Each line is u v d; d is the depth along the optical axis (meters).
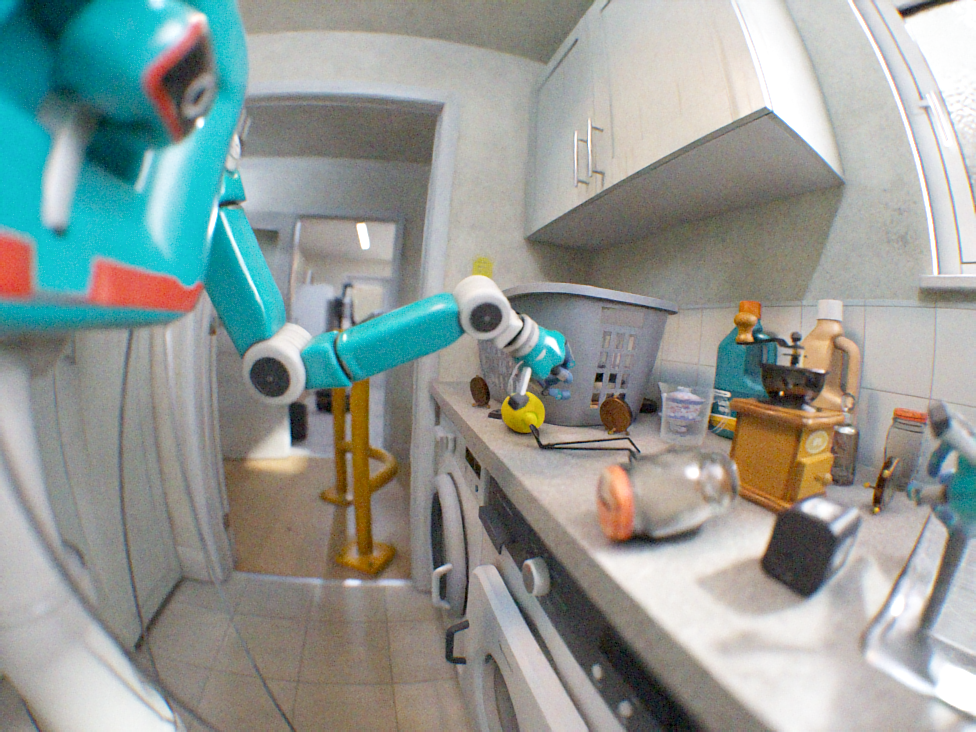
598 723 0.252
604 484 0.287
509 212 1.289
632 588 0.209
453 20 1.004
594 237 1.162
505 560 0.570
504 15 0.965
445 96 1.157
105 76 0.064
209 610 0.925
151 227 0.185
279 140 2.062
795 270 0.565
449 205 1.215
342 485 2.108
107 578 0.569
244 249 0.368
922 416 0.254
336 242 4.877
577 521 0.314
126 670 0.123
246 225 0.384
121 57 0.063
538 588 0.395
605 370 0.690
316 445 3.079
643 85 0.590
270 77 0.973
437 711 0.746
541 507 0.354
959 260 0.236
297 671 0.795
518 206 1.296
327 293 5.322
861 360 0.419
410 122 1.991
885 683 0.057
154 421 1.005
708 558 0.235
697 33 0.407
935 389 0.267
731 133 0.421
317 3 0.824
